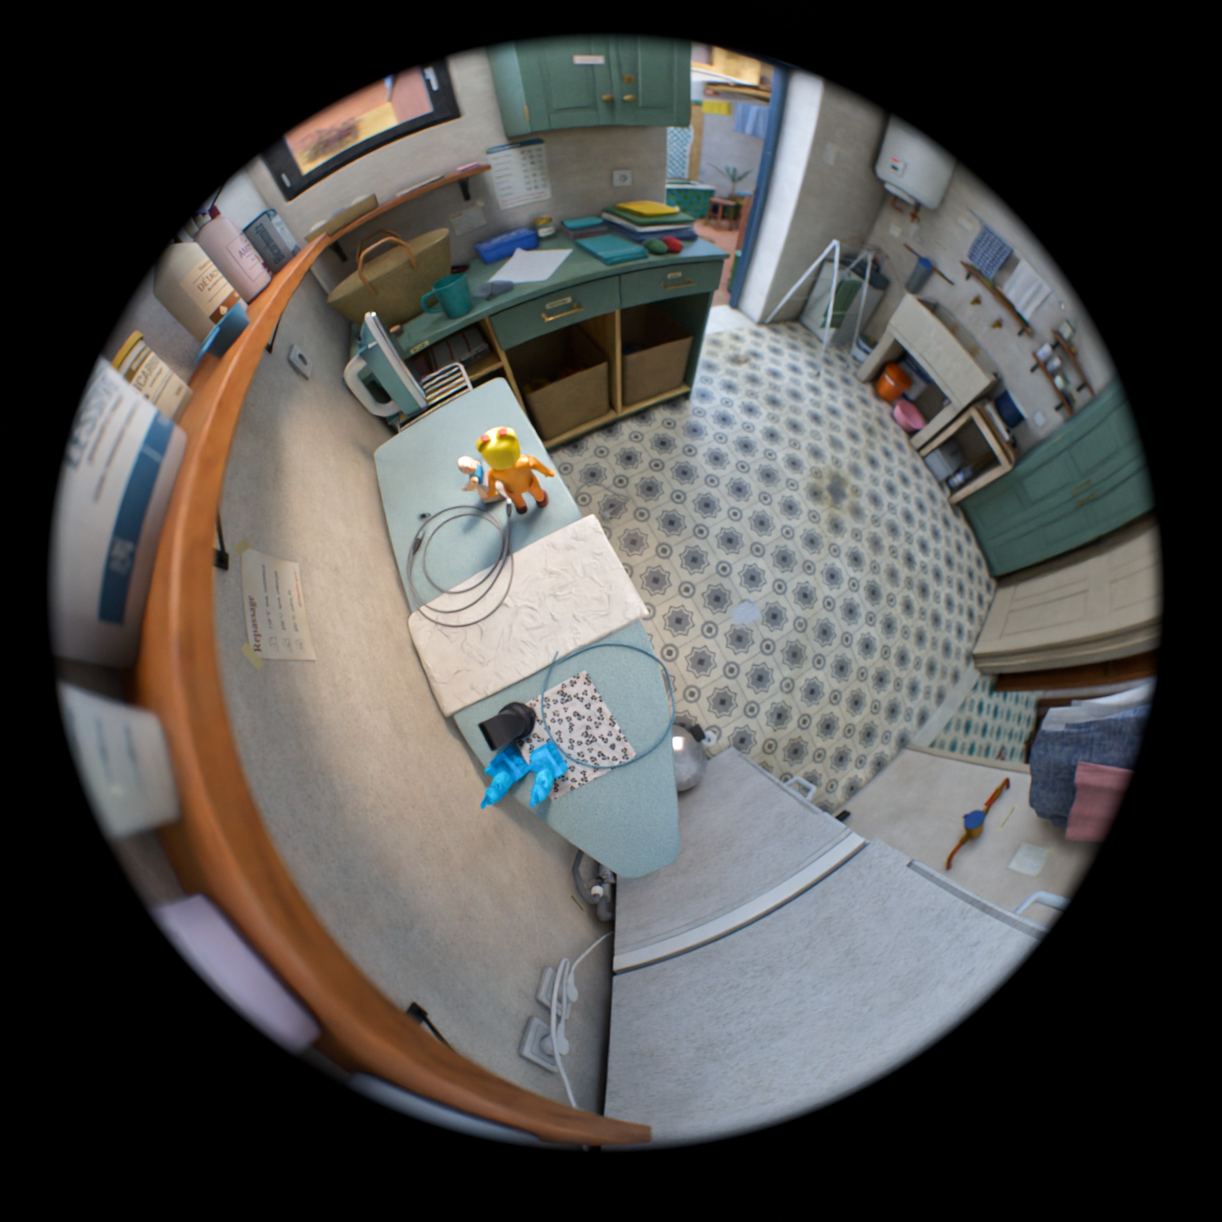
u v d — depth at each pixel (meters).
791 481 1.501
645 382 1.389
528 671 0.510
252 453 0.283
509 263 0.760
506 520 0.568
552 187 0.607
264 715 0.208
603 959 0.440
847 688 1.282
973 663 1.223
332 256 0.467
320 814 0.211
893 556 1.394
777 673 1.322
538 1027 0.174
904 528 1.422
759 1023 0.142
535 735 0.492
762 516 1.468
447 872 0.324
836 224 0.864
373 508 0.651
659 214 0.671
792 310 1.688
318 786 0.231
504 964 0.259
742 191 2.120
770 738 1.265
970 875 0.312
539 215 0.721
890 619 1.330
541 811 0.466
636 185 0.669
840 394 1.624
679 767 1.011
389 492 0.600
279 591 0.297
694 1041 0.147
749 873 0.508
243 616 0.226
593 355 1.262
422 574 0.557
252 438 0.284
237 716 0.173
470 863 0.377
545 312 0.801
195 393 0.094
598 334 1.147
